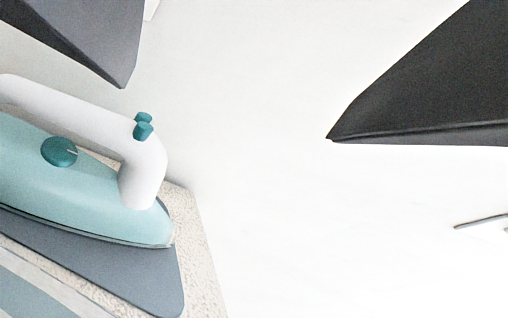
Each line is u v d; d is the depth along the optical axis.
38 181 0.193
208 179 0.281
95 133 0.156
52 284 0.095
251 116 0.218
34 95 0.166
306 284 0.306
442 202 0.190
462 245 0.201
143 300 0.178
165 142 0.278
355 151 0.197
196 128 0.250
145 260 0.204
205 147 0.258
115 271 0.193
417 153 0.179
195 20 0.195
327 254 0.266
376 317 0.286
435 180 0.184
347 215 0.231
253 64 0.194
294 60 0.181
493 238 0.186
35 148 0.206
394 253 0.231
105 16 0.058
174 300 0.180
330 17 0.159
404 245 0.223
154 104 0.256
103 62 0.066
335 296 0.296
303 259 0.286
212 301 0.189
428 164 0.180
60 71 0.288
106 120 0.152
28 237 0.207
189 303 0.185
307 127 0.203
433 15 0.139
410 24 0.145
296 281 0.311
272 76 0.193
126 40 0.070
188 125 0.252
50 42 0.058
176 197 0.280
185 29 0.202
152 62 0.231
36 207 0.207
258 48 0.186
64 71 0.285
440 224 0.199
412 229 0.212
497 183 0.169
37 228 0.215
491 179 0.169
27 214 0.219
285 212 0.260
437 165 0.178
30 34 0.058
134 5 0.064
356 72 0.169
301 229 0.263
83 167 0.194
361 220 0.227
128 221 0.190
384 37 0.153
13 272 0.095
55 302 0.089
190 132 0.256
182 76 0.226
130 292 0.181
